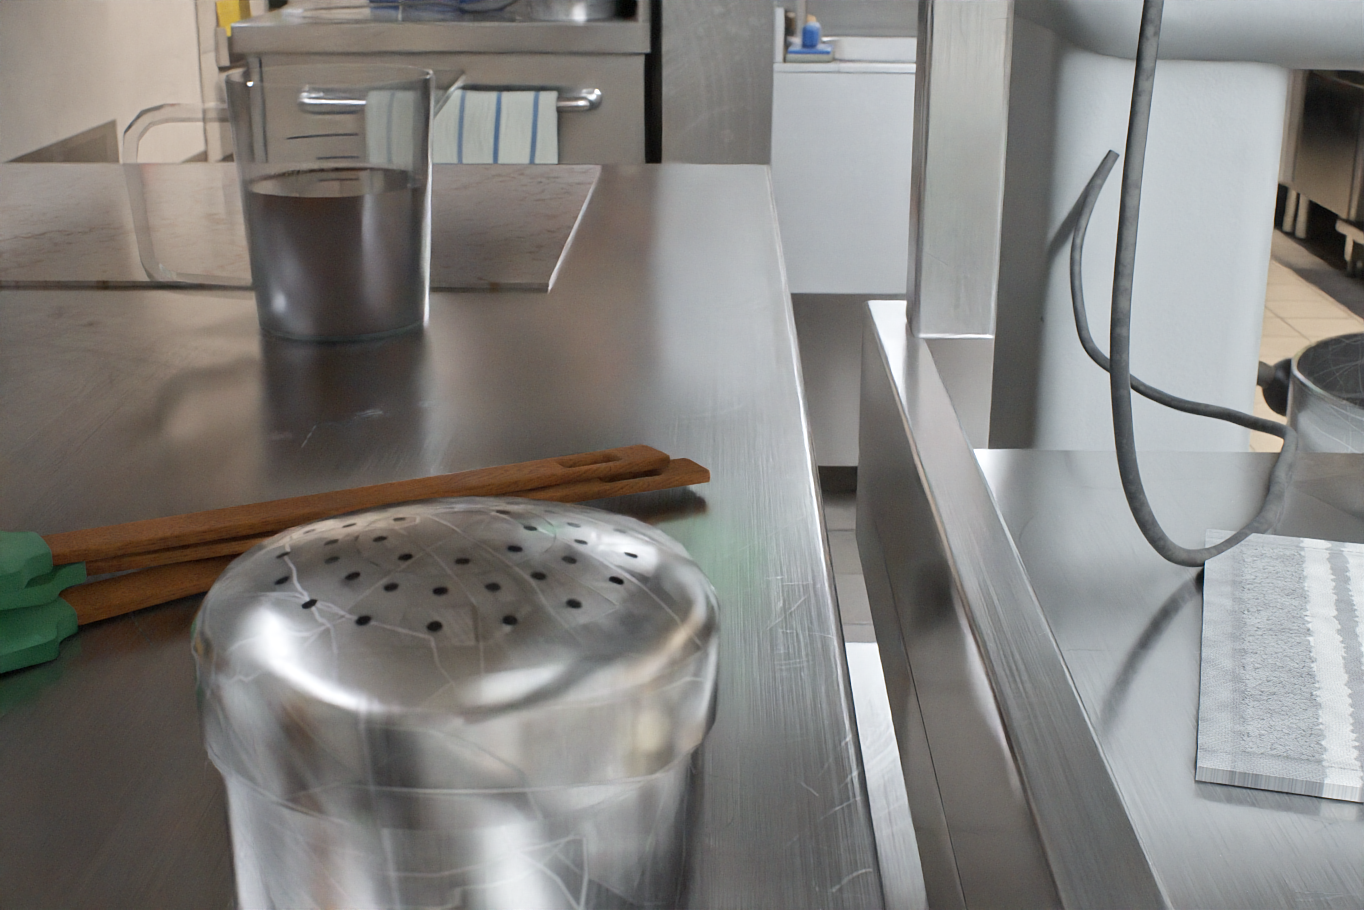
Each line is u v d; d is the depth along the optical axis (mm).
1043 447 898
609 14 2245
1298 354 1013
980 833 356
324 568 231
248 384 659
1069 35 827
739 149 2151
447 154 2185
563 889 222
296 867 222
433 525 241
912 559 487
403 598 222
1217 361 872
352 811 212
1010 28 575
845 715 397
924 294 604
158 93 5673
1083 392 879
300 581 229
